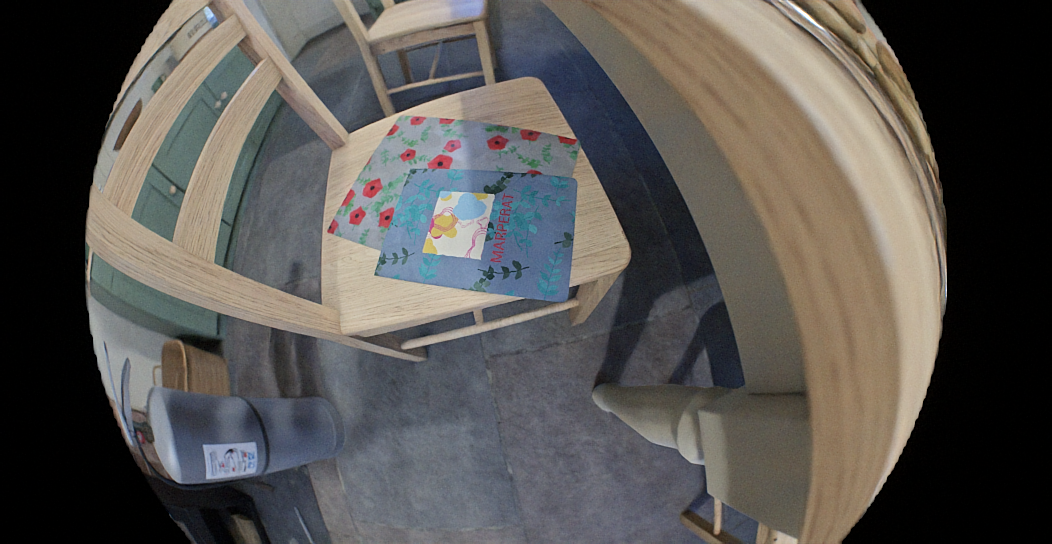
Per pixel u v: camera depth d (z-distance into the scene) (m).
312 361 0.770
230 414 0.326
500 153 0.429
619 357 0.732
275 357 0.776
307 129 1.221
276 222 0.997
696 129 0.164
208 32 0.481
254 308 0.206
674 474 0.584
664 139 0.210
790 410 0.087
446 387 0.733
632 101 0.240
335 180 0.443
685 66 0.078
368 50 0.721
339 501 0.586
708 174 0.167
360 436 0.680
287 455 0.430
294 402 0.576
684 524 0.485
